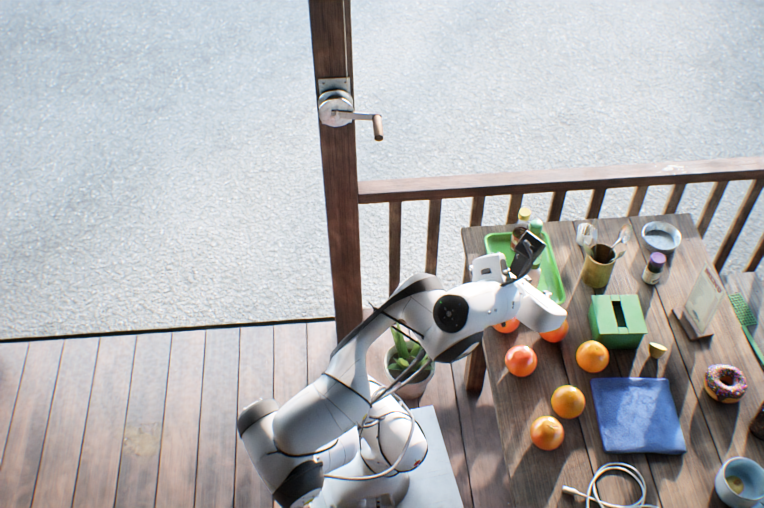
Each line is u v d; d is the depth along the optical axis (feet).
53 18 14.424
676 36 13.906
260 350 9.782
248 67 13.420
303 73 13.300
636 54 13.576
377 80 13.163
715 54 13.567
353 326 9.440
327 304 10.223
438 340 4.793
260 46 13.799
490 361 6.829
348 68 6.601
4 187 11.633
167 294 10.344
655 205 11.298
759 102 12.743
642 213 11.201
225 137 12.292
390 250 8.640
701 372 6.738
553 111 12.627
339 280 8.749
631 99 12.806
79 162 11.961
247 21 14.288
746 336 8.124
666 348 6.897
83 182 11.685
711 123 12.421
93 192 11.551
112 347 9.824
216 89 13.049
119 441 9.003
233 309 10.183
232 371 9.592
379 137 6.612
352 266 8.582
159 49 13.774
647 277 7.274
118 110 12.731
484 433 9.041
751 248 10.771
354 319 9.333
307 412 4.694
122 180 11.705
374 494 6.401
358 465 6.420
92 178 11.737
